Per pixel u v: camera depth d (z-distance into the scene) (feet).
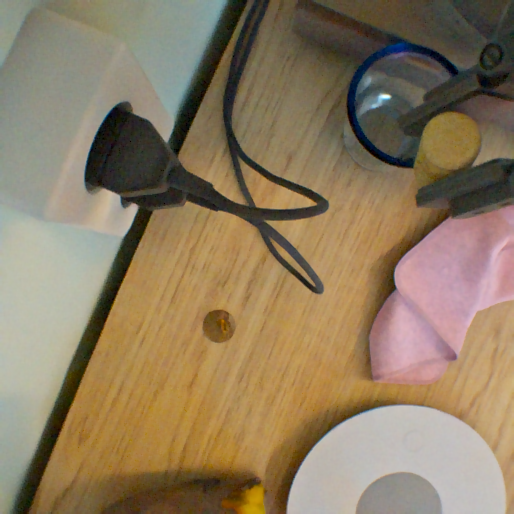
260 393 1.407
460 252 1.336
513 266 1.376
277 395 1.407
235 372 1.407
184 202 0.874
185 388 1.407
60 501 1.407
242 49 1.407
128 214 0.920
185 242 1.407
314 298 1.407
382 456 1.350
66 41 0.590
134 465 1.407
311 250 1.407
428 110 0.621
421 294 1.364
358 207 1.407
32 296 0.986
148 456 1.407
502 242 1.299
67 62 0.590
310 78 1.407
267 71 1.407
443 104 0.602
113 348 1.407
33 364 1.151
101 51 0.590
